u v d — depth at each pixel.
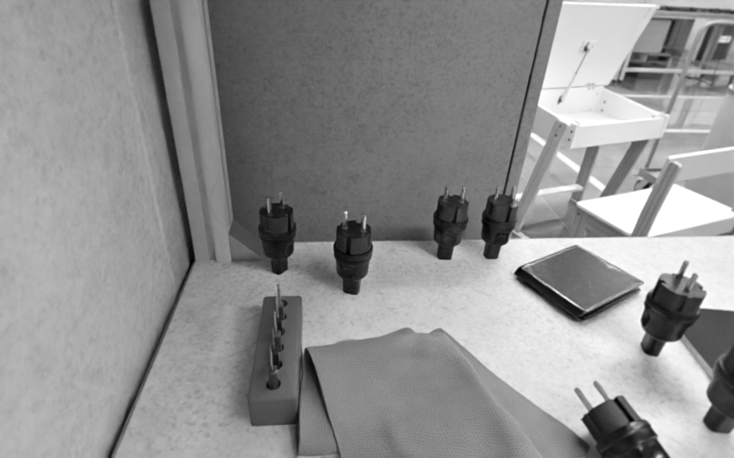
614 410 0.304
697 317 0.369
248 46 0.467
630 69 5.554
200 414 0.332
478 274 0.506
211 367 0.372
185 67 0.401
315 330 0.416
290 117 0.510
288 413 0.320
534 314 0.450
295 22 0.460
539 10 0.478
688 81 5.955
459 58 0.495
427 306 0.453
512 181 0.584
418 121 0.528
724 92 5.407
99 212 0.305
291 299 0.405
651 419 0.346
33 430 0.233
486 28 0.482
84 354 0.284
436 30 0.478
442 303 0.458
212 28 0.455
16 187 0.221
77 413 0.275
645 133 1.901
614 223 1.593
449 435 0.303
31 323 0.232
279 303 0.374
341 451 0.301
